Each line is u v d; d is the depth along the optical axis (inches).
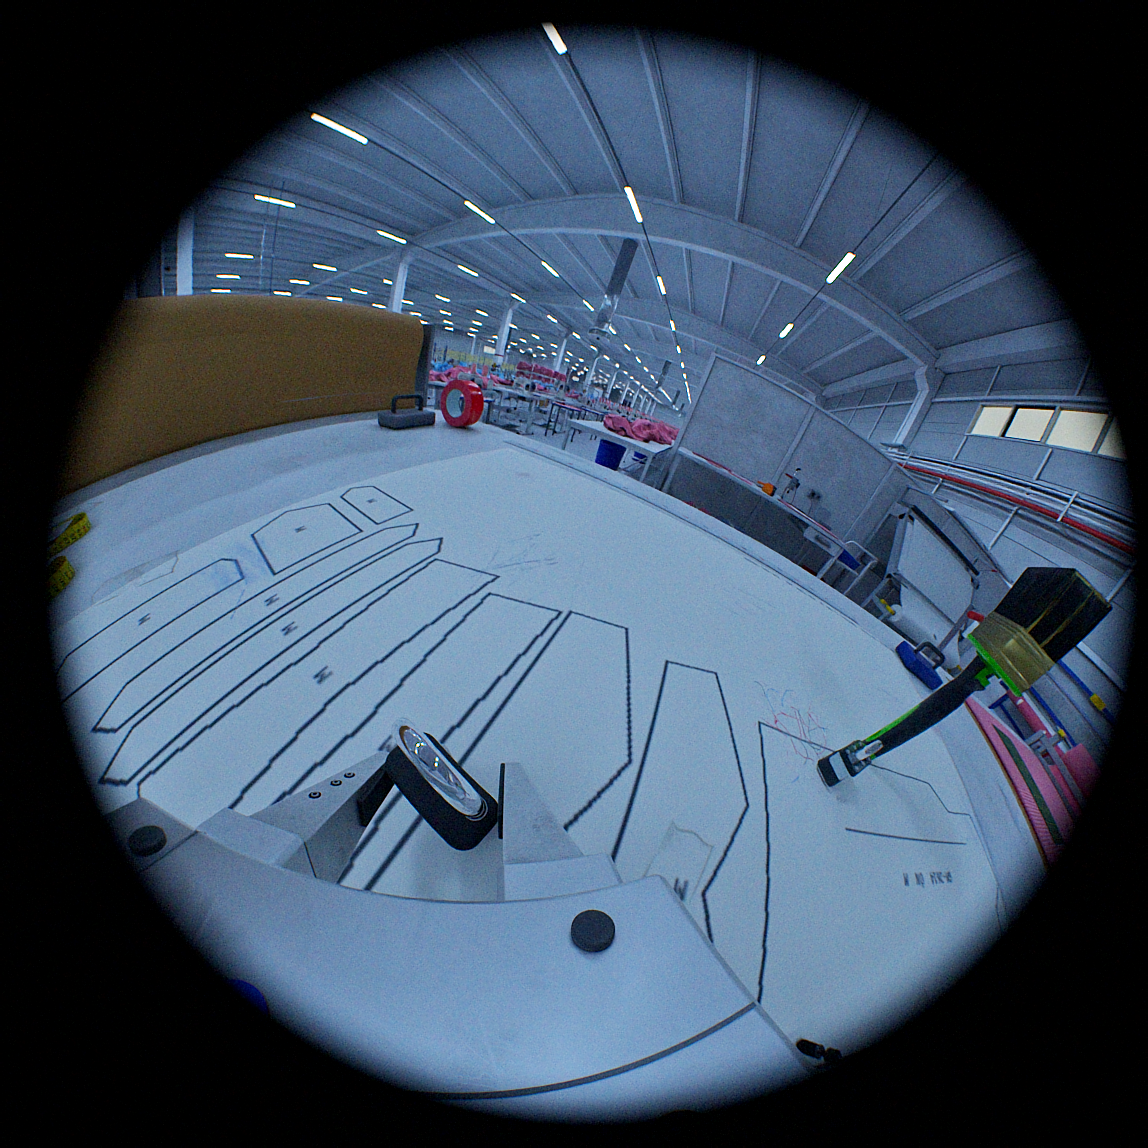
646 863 3.73
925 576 67.96
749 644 10.61
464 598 7.97
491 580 8.99
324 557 6.93
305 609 5.35
